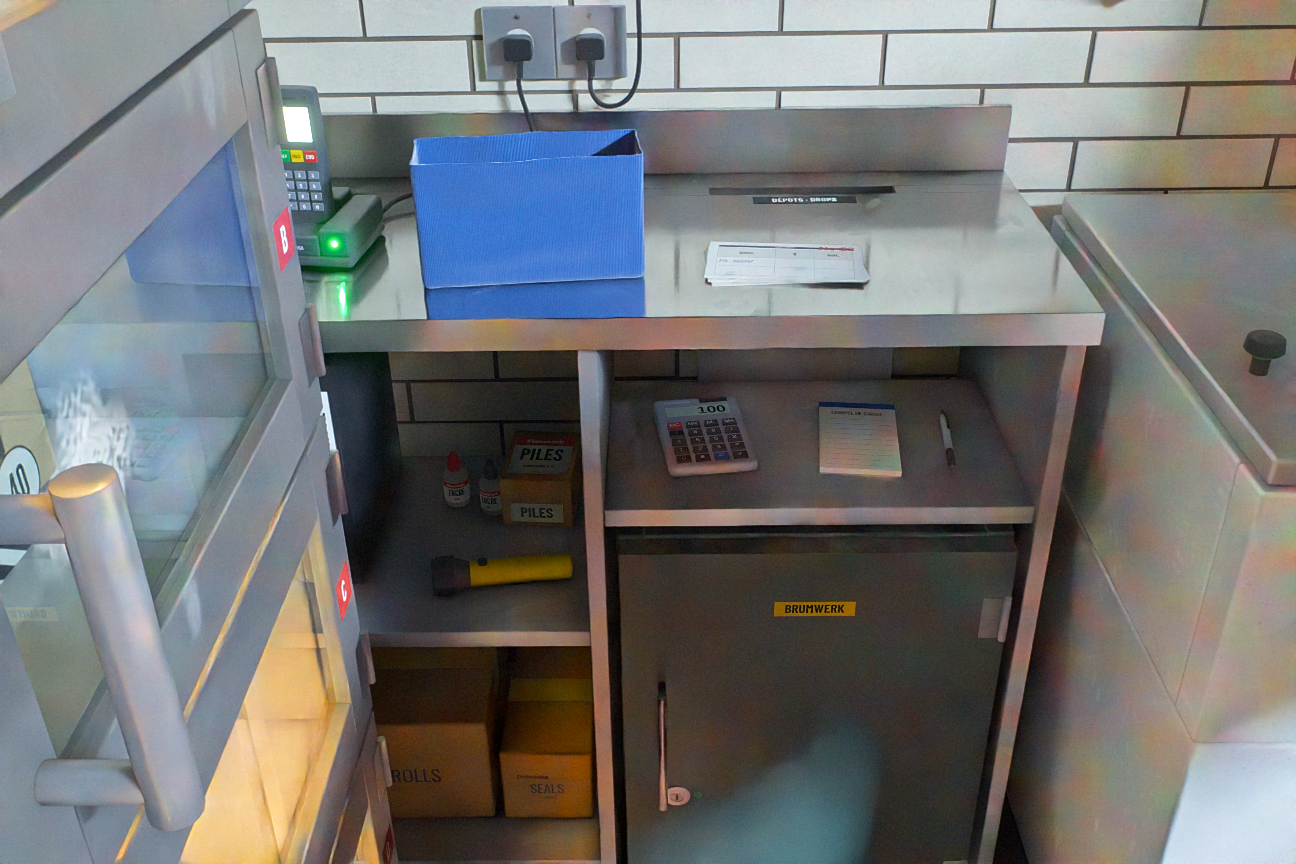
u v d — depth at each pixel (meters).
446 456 1.775
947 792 1.551
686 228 1.402
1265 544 1.045
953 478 1.401
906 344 1.220
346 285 1.283
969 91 1.516
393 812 1.692
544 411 1.746
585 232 1.253
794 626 1.421
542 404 1.741
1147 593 1.264
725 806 1.567
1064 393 1.268
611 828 1.590
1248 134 1.544
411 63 1.506
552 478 1.591
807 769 1.533
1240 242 1.398
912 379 1.698
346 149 1.545
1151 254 1.372
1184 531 1.173
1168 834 1.221
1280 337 1.117
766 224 1.409
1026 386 1.380
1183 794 1.192
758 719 1.493
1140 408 1.279
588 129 1.529
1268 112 1.526
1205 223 1.447
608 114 1.520
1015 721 1.492
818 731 1.502
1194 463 1.150
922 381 1.595
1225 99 1.519
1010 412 1.444
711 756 1.524
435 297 1.254
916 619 1.415
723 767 1.533
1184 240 1.405
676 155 1.545
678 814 1.575
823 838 1.594
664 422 1.482
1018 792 1.733
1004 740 1.508
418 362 1.710
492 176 1.215
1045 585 1.602
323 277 1.301
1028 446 1.374
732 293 1.251
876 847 1.601
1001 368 1.481
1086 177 1.569
